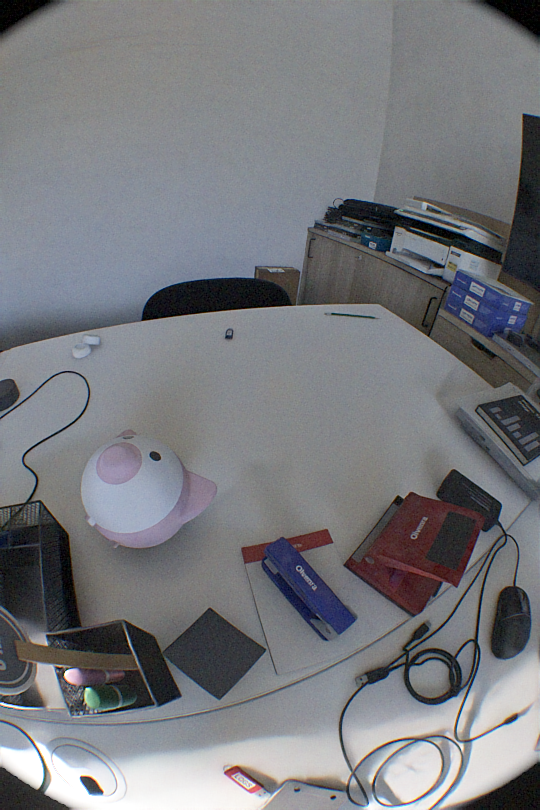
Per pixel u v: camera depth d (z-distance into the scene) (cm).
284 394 54.2
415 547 24.9
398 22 65.8
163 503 24.9
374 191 174.9
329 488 38.9
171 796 7.2
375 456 44.1
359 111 129.8
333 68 103.6
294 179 155.1
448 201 124.2
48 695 11.3
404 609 25.2
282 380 57.5
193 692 17.7
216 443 43.5
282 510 35.8
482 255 90.0
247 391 53.8
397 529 28.0
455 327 90.2
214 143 125.7
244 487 38.0
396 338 79.8
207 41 75.3
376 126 139.6
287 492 38.0
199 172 134.9
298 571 24.9
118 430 43.1
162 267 164.2
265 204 161.0
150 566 27.9
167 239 154.5
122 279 158.5
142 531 23.8
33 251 122.4
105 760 9.1
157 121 105.5
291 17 68.9
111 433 42.4
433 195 131.9
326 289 180.7
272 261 188.1
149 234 148.3
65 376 52.2
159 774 9.5
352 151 150.4
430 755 10.5
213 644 19.1
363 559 27.1
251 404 51.1
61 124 82.5
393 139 139.4
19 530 23.5
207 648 18.8
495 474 42.0
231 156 134.2
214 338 68.3
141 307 174.7
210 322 74.9
